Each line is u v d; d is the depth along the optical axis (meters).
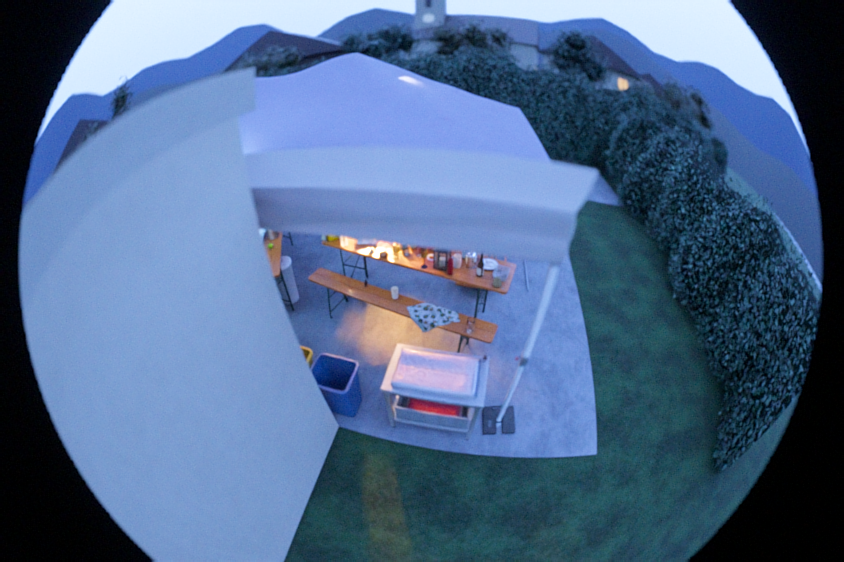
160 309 0.770
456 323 3.010
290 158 1.311
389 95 2.250
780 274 0.863
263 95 2.873
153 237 0.722
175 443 0.703
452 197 1.446
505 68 7.555
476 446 2.362
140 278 0.666
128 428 0.442
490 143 1.820
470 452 2.315
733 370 1.632
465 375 2.170
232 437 1.119
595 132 7.880
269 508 1.271
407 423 2.418
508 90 7.799
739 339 1.628
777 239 1.146
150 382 0.662
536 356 3.182
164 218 0.767
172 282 0.837
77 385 0.212
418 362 2.285
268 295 1.493
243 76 0.976
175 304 0.854
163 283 0.788
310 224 1.727
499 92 7.832
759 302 1.360
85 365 0.302
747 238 1.850
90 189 0.358
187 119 0.758
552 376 2.938
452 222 1.513
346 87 2.460
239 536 0.823
